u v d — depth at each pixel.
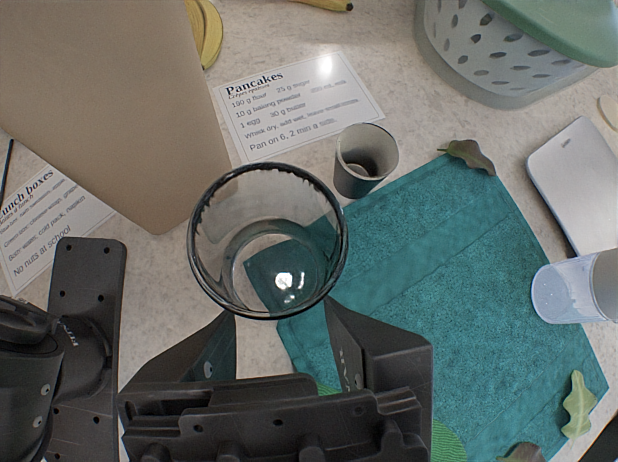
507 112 0.329
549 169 0.287
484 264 0.265
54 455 0.174
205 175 0.207
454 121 0.314
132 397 0.074
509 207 0.285
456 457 0.205
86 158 0.125
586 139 0.310
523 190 0.298
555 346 0.247
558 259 0.279
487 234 0.274
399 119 0.307
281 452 0.067
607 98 0.365
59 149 0.109
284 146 0.284
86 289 0.219
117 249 0.232
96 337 0.201
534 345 0.246
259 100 0.297
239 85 0.300
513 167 0.305
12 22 0.060
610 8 0.207
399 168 0.289
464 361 0.237
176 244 0.250
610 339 0.257
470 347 0.241
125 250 0.239
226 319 0.140
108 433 0.188
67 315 0.211
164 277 0.241
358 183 0.229
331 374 0.227
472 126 0.315
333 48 0.329
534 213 0.291
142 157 0.153
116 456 0.186
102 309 0.216
